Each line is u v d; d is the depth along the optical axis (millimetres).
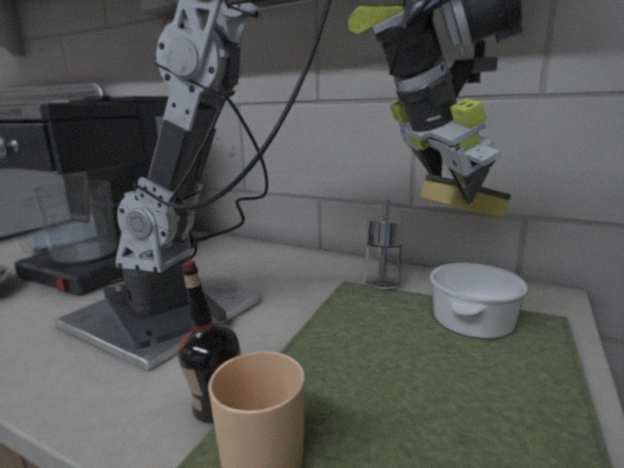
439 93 421
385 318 601
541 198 689
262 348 539
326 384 460
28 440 398
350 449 372
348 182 846
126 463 366
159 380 479
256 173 947
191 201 592
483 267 624
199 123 514
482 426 395
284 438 321
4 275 752
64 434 401
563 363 489
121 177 829
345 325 584
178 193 551
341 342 542
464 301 529
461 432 388
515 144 686
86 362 516
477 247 759
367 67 766
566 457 359
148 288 569
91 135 682
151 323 559
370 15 405
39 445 390
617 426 397
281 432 317
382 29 401
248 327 592
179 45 460
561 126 649
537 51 638
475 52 465
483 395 437
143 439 393
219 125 960
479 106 404
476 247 760
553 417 405
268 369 381
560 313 614
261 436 311
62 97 1198
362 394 443
